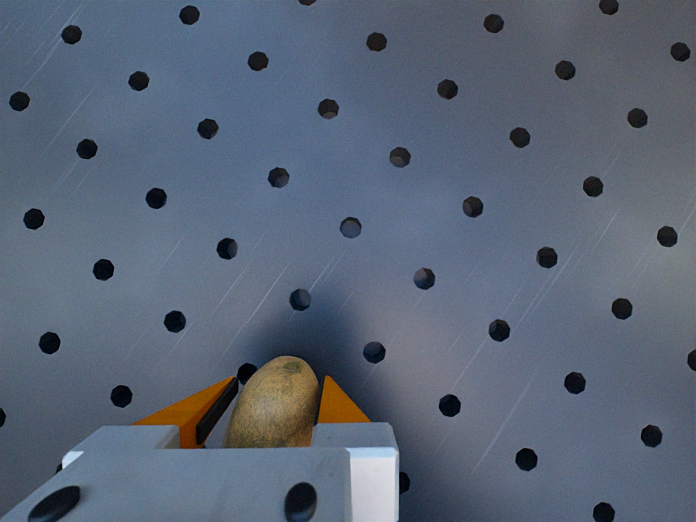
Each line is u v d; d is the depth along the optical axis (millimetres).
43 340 129
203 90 134
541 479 124
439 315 128
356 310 128
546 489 124
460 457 125
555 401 126
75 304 128
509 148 133
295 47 135
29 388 126
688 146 133
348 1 136
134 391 126
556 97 134
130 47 135
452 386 127
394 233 130
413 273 129
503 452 125
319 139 133
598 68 135
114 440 65
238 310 128
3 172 132
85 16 136
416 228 130
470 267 130
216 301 128
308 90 134
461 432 125
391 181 132
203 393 94
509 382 127
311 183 132
